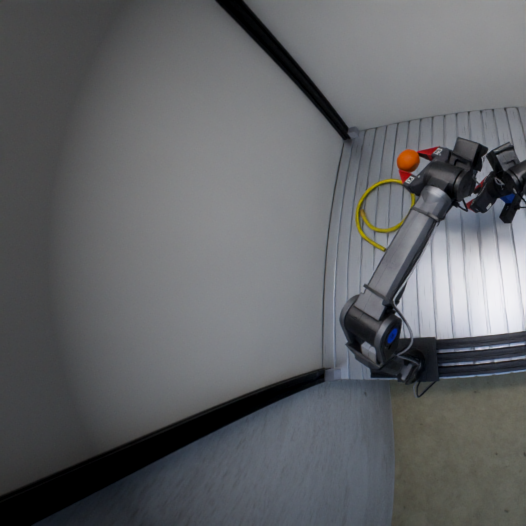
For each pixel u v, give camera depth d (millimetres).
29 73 364
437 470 1170
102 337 361
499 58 747
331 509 775
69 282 349
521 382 1314
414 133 953
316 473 718
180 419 413
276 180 600
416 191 511
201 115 477
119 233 377
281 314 575
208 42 523
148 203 400
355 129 935
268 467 595
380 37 637
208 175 464
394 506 1128
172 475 469
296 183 673
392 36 638
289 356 582
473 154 425
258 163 556
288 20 600
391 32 628
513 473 1160
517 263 786
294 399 659
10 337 326
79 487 340
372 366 350
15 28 368
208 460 503
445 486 1147
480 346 716
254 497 576
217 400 446
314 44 640
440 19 613
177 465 472
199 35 514
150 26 460
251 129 553
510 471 1164
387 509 1083
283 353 566
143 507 451
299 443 666
